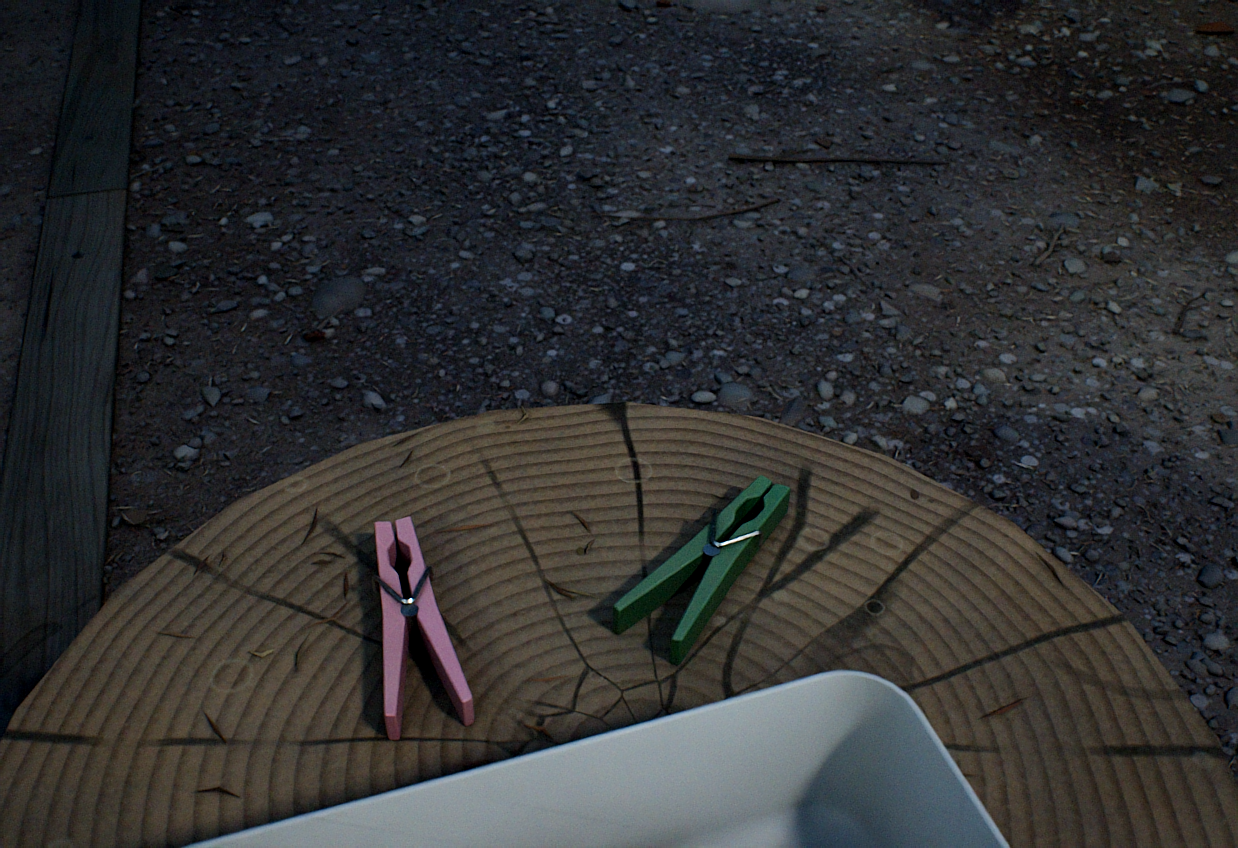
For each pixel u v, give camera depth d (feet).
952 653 1.155
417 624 1.141
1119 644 1.166
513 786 0.873
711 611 1.175
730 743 0.928
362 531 1.265
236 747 1.062
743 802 0.973
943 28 6.062
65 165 4.799
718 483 1.330
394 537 1.259
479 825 0.884
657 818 0.948
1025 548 1.262
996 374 3.895
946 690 1.121
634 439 1.383
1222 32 6.112
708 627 1.174
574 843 0.931
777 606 1.196
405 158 4.934
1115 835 1.009
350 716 1.089
